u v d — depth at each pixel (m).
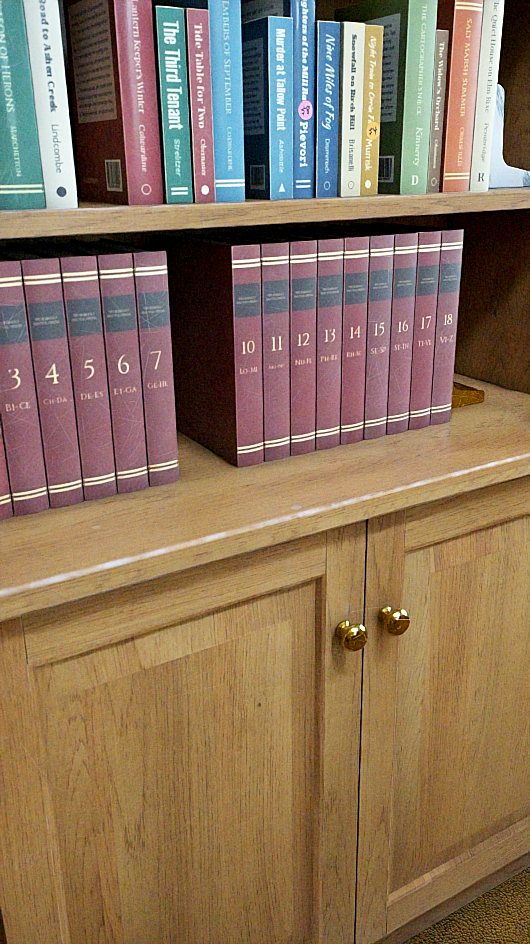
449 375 1.096
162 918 0.936
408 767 1.097
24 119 0.737
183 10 0.780
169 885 0.926
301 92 0.874
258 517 0.830
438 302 1.050
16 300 0.775
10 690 0.747
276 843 0.999
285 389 0.965
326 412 1.006
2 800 0.778
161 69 0.786
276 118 0.863
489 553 1.047
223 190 0.854
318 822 1.031
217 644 0.859
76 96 0.879
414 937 1.270
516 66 1.154
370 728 1.025
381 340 1.017
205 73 0.806
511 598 1.098
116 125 0.802
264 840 0.986
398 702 1.051
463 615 1.056
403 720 1.066
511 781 1.231
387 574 0.959
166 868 0.916
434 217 1.309
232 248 0.877
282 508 0.851
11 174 0.744
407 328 1.033
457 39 0.946
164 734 0.858
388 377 1.046
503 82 1.178
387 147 0.980
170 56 0.787
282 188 0.891
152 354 0.863
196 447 1.036
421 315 1.039
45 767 0.795
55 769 0.808
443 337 1.069
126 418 0.869
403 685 1.045
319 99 0.886
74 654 0.777
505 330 1.262
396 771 1.091
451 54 0.950
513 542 1.067
